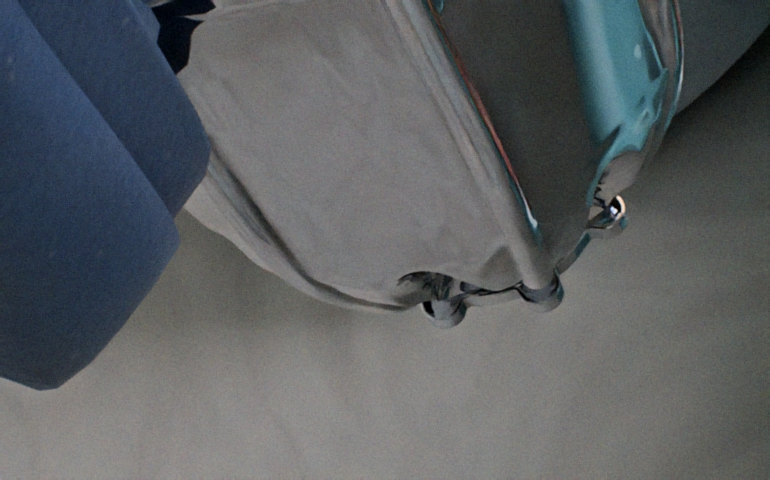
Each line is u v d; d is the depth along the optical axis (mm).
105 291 63
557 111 80
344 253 85
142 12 59
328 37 70
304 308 226
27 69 53
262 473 215
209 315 230
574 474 202
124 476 222
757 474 194
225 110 74
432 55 70
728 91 222
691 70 212
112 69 57
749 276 207
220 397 223
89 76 56
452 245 84
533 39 76
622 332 209
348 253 85
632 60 83
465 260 86
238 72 71
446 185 80
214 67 71
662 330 207
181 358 228
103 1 55
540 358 211
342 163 78
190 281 234
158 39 69
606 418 204
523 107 78
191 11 67
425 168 78
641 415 203
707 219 213
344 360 220
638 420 202
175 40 69
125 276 63
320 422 216
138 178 60
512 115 77
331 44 70
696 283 209
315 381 220
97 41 55
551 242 88
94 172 58
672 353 205
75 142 56
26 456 229
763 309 204
